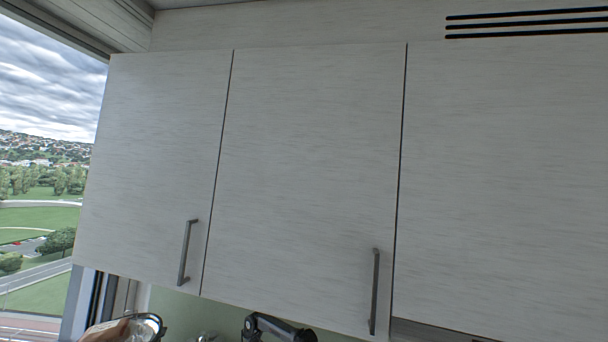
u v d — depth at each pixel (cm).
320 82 59.6
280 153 59.8
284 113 60.9
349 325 51.1
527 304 44.4
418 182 51.5
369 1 61.3
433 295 48.2
